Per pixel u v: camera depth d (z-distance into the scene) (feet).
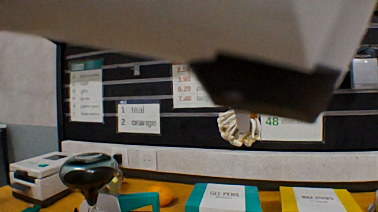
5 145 3.866
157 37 0.223
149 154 2.695
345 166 2.007
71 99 3.280
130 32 0.221
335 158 2.042
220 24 0.197
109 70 3.039
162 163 2.671
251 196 1.820
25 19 0.219
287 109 0.282
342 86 2.100
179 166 2.597
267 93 0.270
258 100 0.276
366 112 2.054
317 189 1.831
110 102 3.034
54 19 0.215
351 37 0.305
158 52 0.256
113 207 1.730
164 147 2.772
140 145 2.932
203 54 0.241
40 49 3.759
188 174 2.812
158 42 0.231
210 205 1.695
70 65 3.292
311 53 0.216
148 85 2.834
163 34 0.217
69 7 0.198
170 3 0.186
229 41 0.214
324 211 1.442
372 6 0.291
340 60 0.325
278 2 0.176
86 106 3.177
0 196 2.118
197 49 0.233
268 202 2.128
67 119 3.316
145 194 1.759
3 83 4.202
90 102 3.150
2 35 4.254
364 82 1.812
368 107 2.010
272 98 0.274
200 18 0.195
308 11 0.182
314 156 2.112
